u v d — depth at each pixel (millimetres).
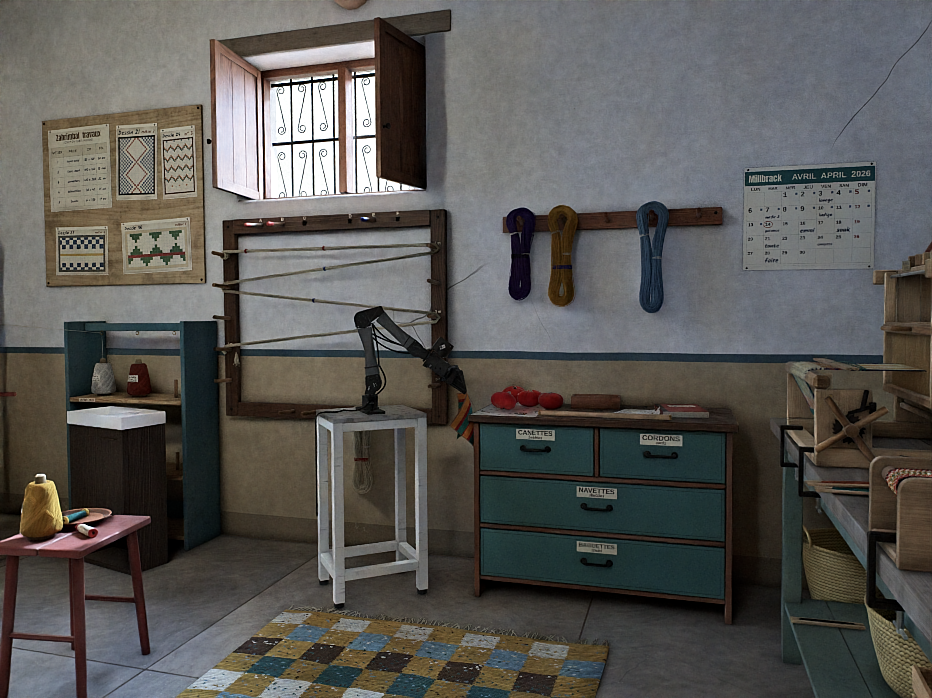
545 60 3176
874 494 1129
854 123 2836
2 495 4171
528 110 3206
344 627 2611
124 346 3884
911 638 1651
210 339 3647
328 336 3532
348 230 3479
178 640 2533
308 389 3574
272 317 3618
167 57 3737
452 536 3385
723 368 3011
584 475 2770
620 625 2629
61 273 3968
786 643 2333
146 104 3786
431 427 3394
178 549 3514
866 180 2827
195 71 3693
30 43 3991
